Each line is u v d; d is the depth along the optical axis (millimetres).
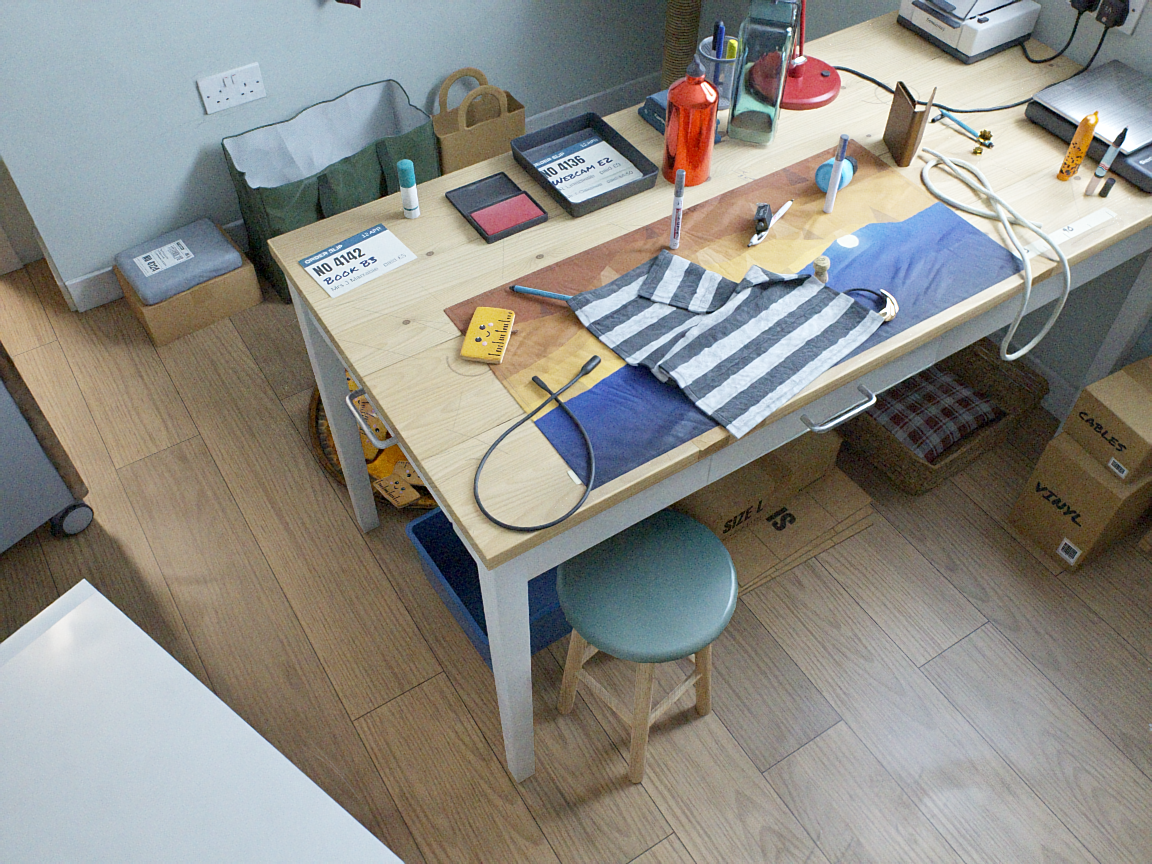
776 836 1770
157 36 2276
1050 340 2318
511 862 1742
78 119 2300
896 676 1962
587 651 1809
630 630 1518
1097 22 1913
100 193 2440
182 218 2601
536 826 1780
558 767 1848
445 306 1525
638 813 1795
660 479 1346
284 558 2132
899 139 1729
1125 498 1911
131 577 2102
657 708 1742
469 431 1371
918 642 2008
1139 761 1855
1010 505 2219
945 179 1724
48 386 2441
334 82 2584
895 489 2247
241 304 2592
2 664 1138
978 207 1676
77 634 1162
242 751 1074
